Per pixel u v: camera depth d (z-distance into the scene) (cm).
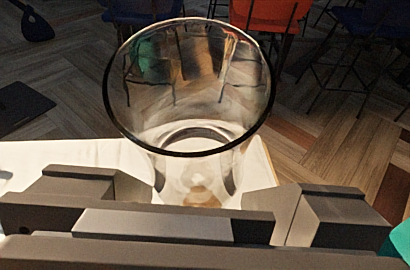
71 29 245.3
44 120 155.8
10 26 241.3
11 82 180.4
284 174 138.6
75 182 7.6
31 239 5.0
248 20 117.7
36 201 6.1
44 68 195.5
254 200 13.9
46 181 7.5
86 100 171.9
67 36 234.7
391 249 60.6
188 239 5.5
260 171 48.7
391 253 60.6
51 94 173.9
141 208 6.3
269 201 11.4
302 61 230.5
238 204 43.4
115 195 8.3
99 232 5.4
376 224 7.2
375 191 134.6
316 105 184.9
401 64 239.2
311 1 113.3
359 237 7.3
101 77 192.0
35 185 7.3
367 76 219.2
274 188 10.9
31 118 155.2
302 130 164.8
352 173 142.2
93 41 231.2
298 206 8.5
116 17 119.6
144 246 5.1
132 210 6.2
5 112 157.4
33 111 159.7
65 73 192.6
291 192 9.1
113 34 243.7
